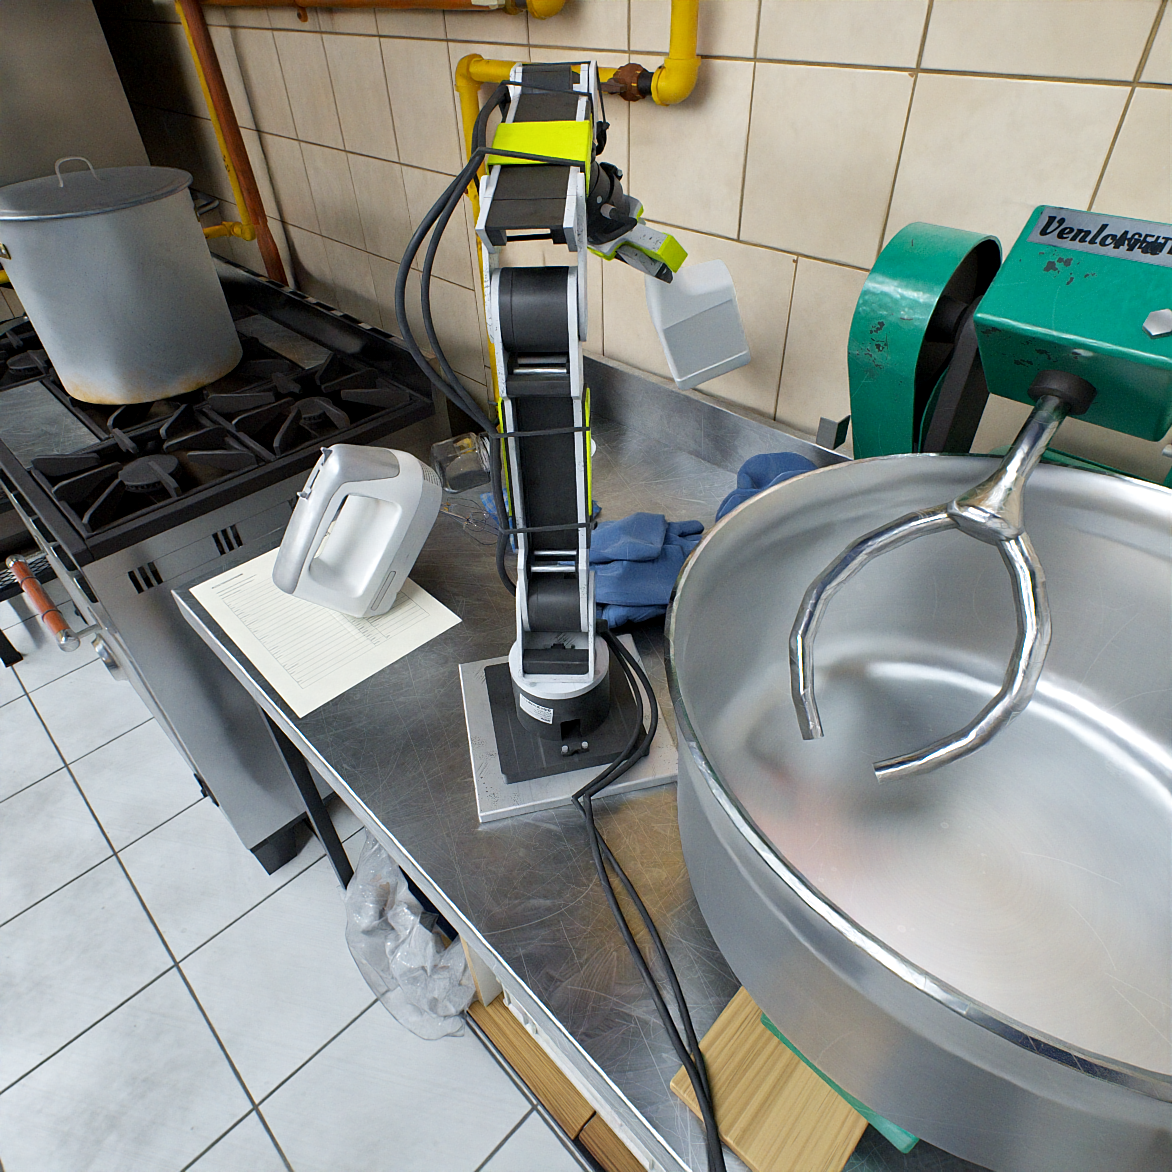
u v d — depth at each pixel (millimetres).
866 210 867
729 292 875
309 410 1361
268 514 1239
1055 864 549
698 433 1139
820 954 348
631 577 856
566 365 549
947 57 742
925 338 658
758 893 374
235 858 1673
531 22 1076
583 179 501
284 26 1508
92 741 1939
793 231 942
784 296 994
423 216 1475
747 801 596
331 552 898
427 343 1687
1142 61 646
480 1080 1328
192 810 1771
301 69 1536
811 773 616
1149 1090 264
